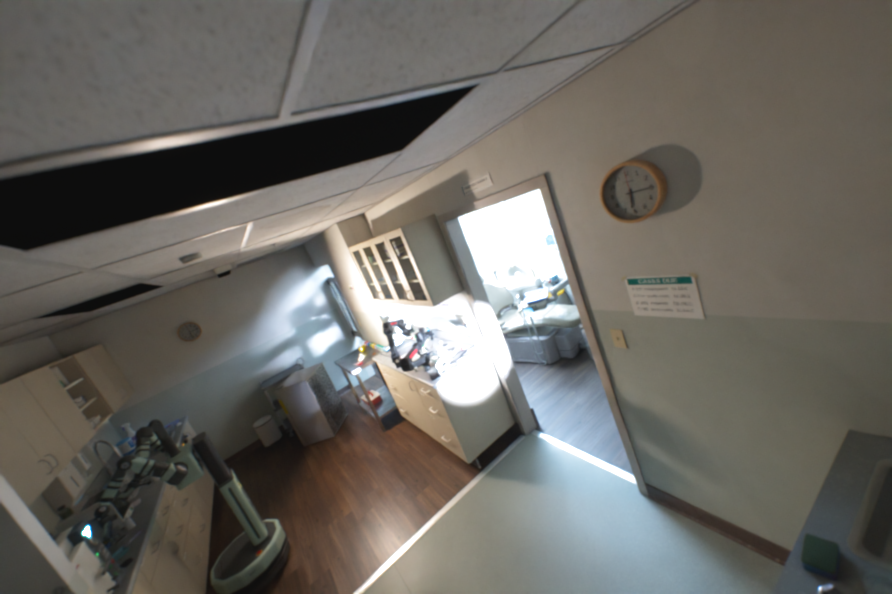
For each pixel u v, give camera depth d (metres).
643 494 2.376
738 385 1.601
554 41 0.972
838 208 1.136
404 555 2.626
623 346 1.972
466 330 3.318
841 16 0.980
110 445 3.591
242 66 0.528
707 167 1.338
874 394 1.268
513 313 4.865
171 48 0.443
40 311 2.145
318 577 2.755
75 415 3.088
